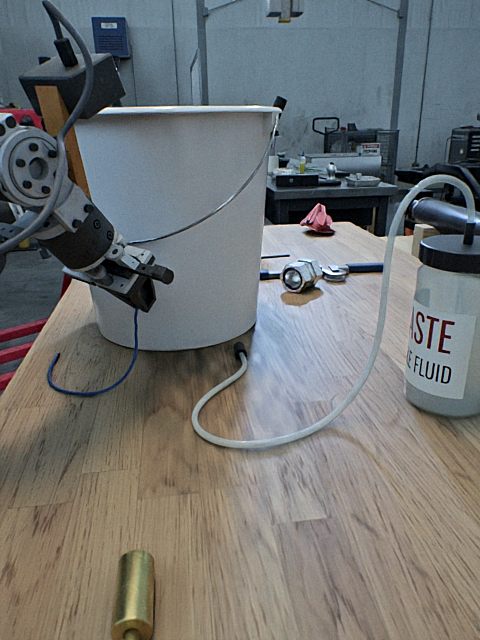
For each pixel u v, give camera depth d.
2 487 0.369
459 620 0.264
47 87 0.377
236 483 0.368
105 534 0.325
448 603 0.274
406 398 0.477
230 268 0.569
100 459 0.398
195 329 0.578
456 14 7.427
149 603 0.259
